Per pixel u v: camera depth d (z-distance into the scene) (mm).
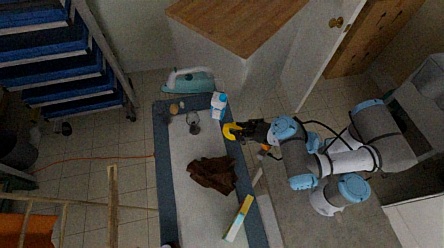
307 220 778
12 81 1304
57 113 1637
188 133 942
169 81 1016
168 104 1022
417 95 1362
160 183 833
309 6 1573
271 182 845
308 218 781
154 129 953
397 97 1503
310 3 1556
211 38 1225
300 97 1903
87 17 1242
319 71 1573
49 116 1628
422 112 1353
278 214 786
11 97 2104
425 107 1329
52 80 1357
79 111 1674
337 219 740
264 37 1207
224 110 922
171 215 775
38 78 1329
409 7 1668
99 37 1363
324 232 759
